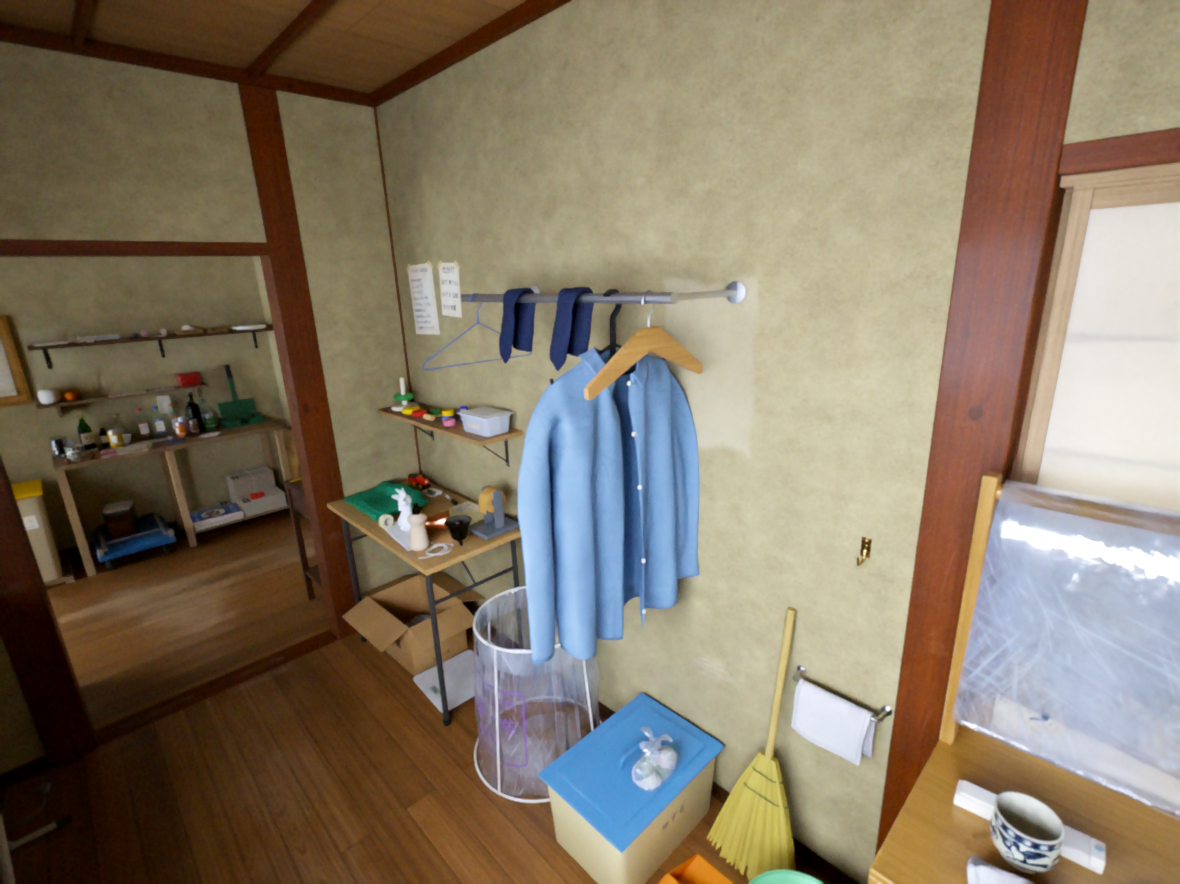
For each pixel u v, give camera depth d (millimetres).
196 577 3357
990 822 926
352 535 2671
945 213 1039
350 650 2630
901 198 1085
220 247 2113
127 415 3754
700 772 1662
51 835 1780
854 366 1216
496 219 1985
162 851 1715
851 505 1288
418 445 2819
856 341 1202
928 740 1270
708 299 1440
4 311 3281
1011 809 942
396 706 2270
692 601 1709
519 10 1650
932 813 994
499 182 1930
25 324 3349
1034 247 954
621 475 1375
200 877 1635
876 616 1303
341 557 2644
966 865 906
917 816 990
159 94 1923
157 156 1947
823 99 1145
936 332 1092
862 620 1330
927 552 1184
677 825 1632
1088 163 888
